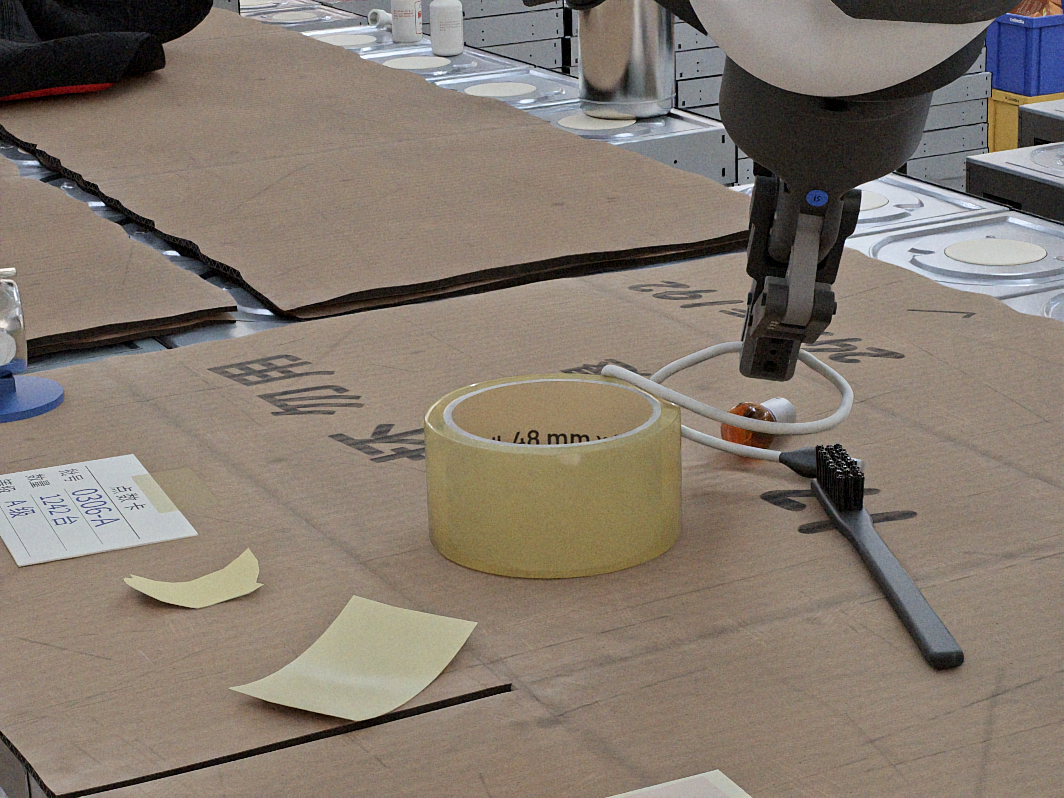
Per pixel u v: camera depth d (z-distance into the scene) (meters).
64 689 0.779
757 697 0.756
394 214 1.382
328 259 1.282
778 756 0.717
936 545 0.875
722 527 0.898
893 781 0.700
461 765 0.716
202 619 0.832
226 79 1.825
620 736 0.733
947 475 0.946
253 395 1.079
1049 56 4.986
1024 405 1.029
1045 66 4.987
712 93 3.468
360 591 0.851
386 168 1.498
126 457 0.997
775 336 0.889
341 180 1.469
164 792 0.704
